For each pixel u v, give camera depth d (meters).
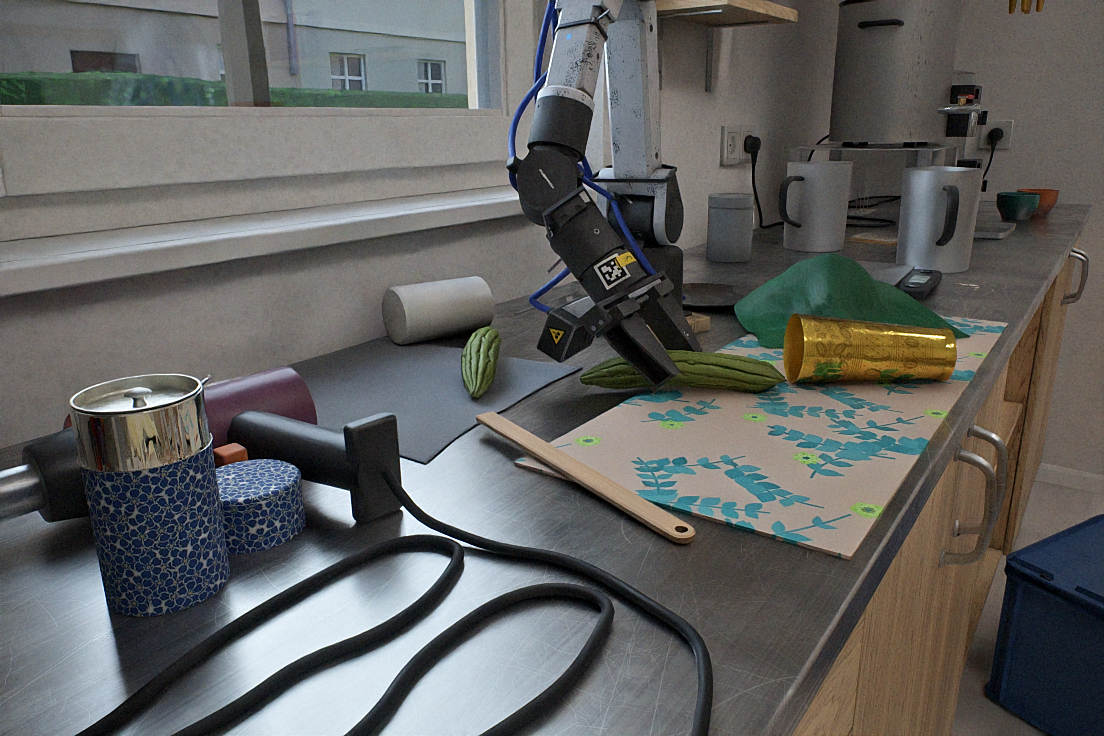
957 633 1.201
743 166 1.897
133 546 0.428
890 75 1.790
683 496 0.569
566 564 0.482
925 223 1.367
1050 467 2.645
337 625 0.432
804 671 0.393
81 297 0.727
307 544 0.516
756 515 0.540
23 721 0.365
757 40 1.851
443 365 0.889
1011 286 1.268
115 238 0.803
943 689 1.159
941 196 1.343
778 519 0.534
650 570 0.481
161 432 0.419
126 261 0.725
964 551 1.102
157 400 0.448
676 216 0.978
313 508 0.564
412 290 0.950
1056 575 1.540
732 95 1.787
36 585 0.473
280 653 0.410
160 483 0.424
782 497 0.565
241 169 0.959
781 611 0.440
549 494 0.581
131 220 0.884
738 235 1.490
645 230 0.970
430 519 0.520
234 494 0.503
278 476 0.528
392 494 0.550
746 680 0.386
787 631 0.422
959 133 1.878
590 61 0.799
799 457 0.632
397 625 0.425
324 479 0.544
